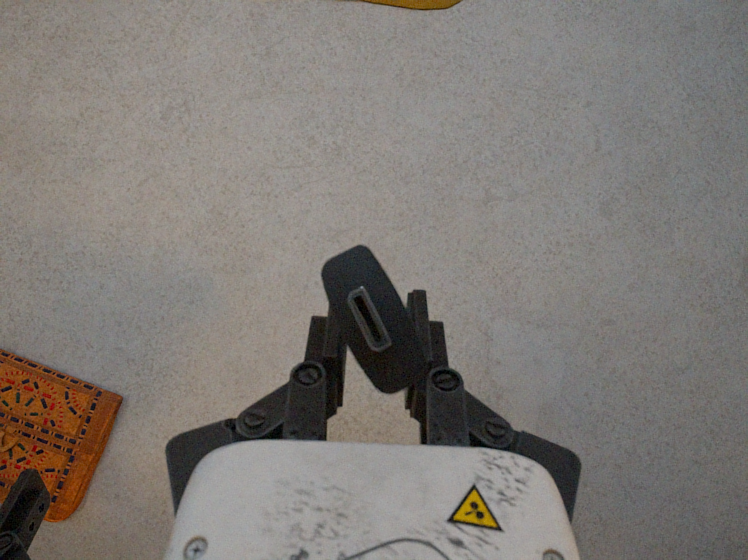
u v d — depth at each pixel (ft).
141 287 1.218
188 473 0.476
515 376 1.267
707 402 1.296
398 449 0.453
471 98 1.294
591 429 1.273
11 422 1.148
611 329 1.289
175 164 1.238
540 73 1.309
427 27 1.295
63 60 1.232
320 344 0.605
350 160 1.266
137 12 1.249
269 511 0.397
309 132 1.263
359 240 1.258
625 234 1.304
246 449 0.447
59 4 1.238
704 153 1.328
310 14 1.277
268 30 1.268
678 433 1.288
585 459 1.269
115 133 1.232
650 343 1.294
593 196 1.303
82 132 1.227
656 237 1.309
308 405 0.513
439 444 0.484
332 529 0.385
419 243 1.268
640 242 1.305
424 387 0.561
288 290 1.241
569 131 1.307
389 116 1.278
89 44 1.238
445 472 0.434
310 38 1.274
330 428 1.232
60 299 1.205
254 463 0.434
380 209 1.265
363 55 1.281
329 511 0.398
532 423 1.264
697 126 1.330
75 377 1.199
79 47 1.236
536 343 1.275
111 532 1.187
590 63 1.319
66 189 1.218
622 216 1.305
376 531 0.385
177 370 1.215
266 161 1.252
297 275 1.244
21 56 1.226
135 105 1.238
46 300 1.203
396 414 1.244
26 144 1.217
